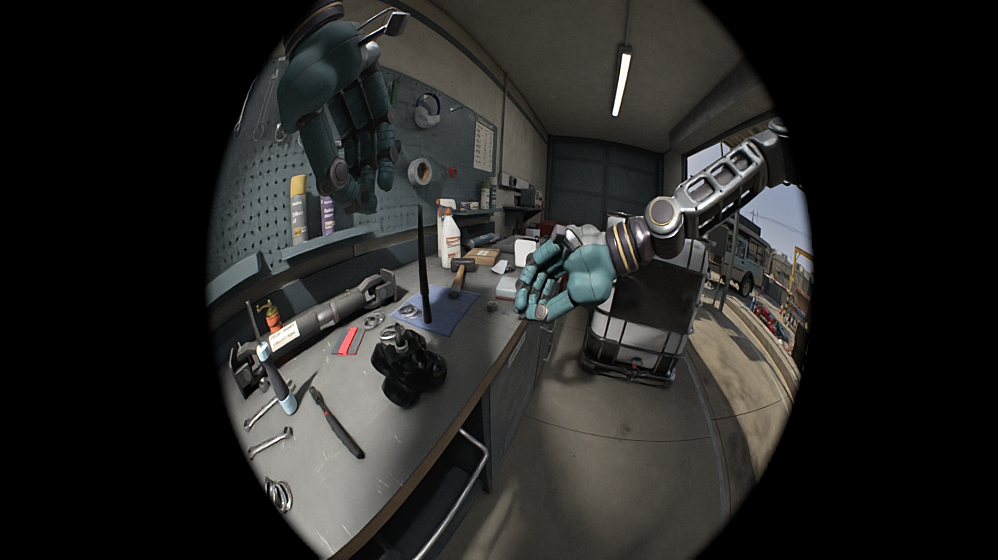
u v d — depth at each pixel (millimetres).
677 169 1862
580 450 908
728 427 507
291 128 64
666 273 1060
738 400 634
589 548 335
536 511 590
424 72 669
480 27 743
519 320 529
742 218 2605
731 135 513
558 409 1218
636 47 602
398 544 235
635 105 1397
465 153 1154
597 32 632
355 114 158
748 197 120
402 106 624
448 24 617
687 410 915
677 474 505
